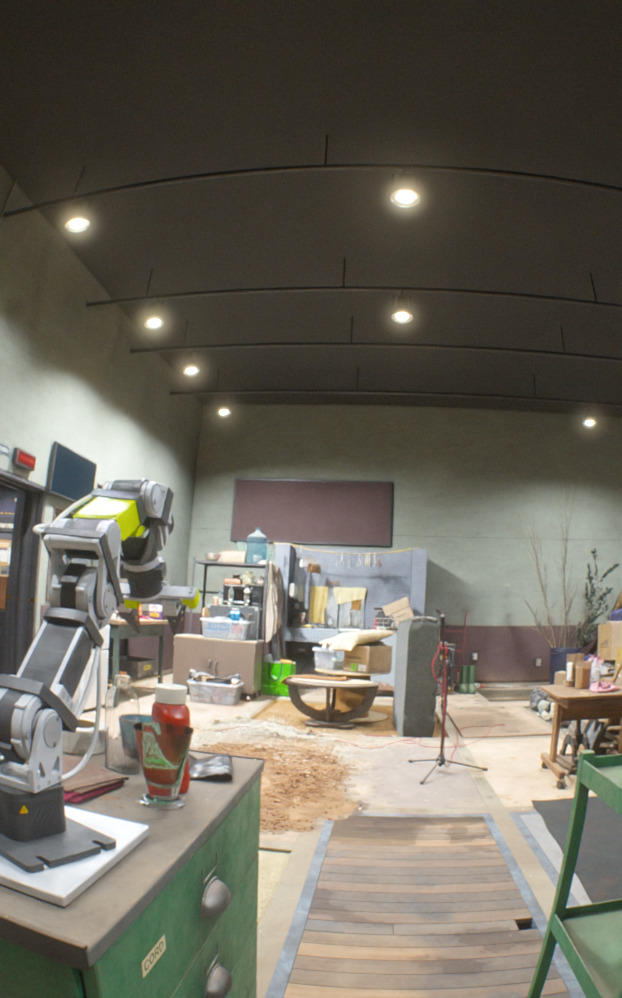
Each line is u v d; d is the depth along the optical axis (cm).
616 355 678.2
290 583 850.5
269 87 316.1
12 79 274.5
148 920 44.3
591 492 882.6
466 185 409.4
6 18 215.3
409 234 488.5
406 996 113.7
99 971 32.7
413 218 463.5
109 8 229.4
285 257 539.9
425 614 878.9
